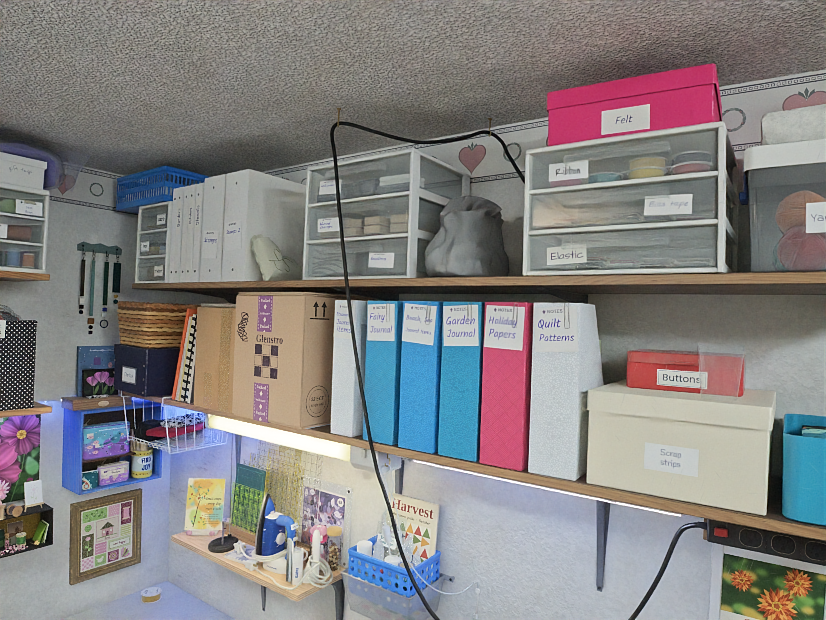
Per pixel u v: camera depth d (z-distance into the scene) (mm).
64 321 1902
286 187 1687
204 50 1054
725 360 950
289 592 1494
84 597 1957
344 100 1290
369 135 1537
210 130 1529
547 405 1031
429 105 1304
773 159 826
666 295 1177
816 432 851
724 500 854
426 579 1450
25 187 1545
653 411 920
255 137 1582
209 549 1726
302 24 951
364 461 1298
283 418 1389
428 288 1271
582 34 950
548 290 1102
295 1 879
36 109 1382
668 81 950
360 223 1391
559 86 1169
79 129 1538
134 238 2108
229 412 1556
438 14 906
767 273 826
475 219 1195
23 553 1793
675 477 898
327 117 1406
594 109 1022
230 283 1586
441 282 1169
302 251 1747
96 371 1942
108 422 2029
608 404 964
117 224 2052
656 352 1016
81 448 1823
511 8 879
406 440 1211
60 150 1749
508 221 1402
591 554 1247
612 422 962
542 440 1034
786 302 1048
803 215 847
